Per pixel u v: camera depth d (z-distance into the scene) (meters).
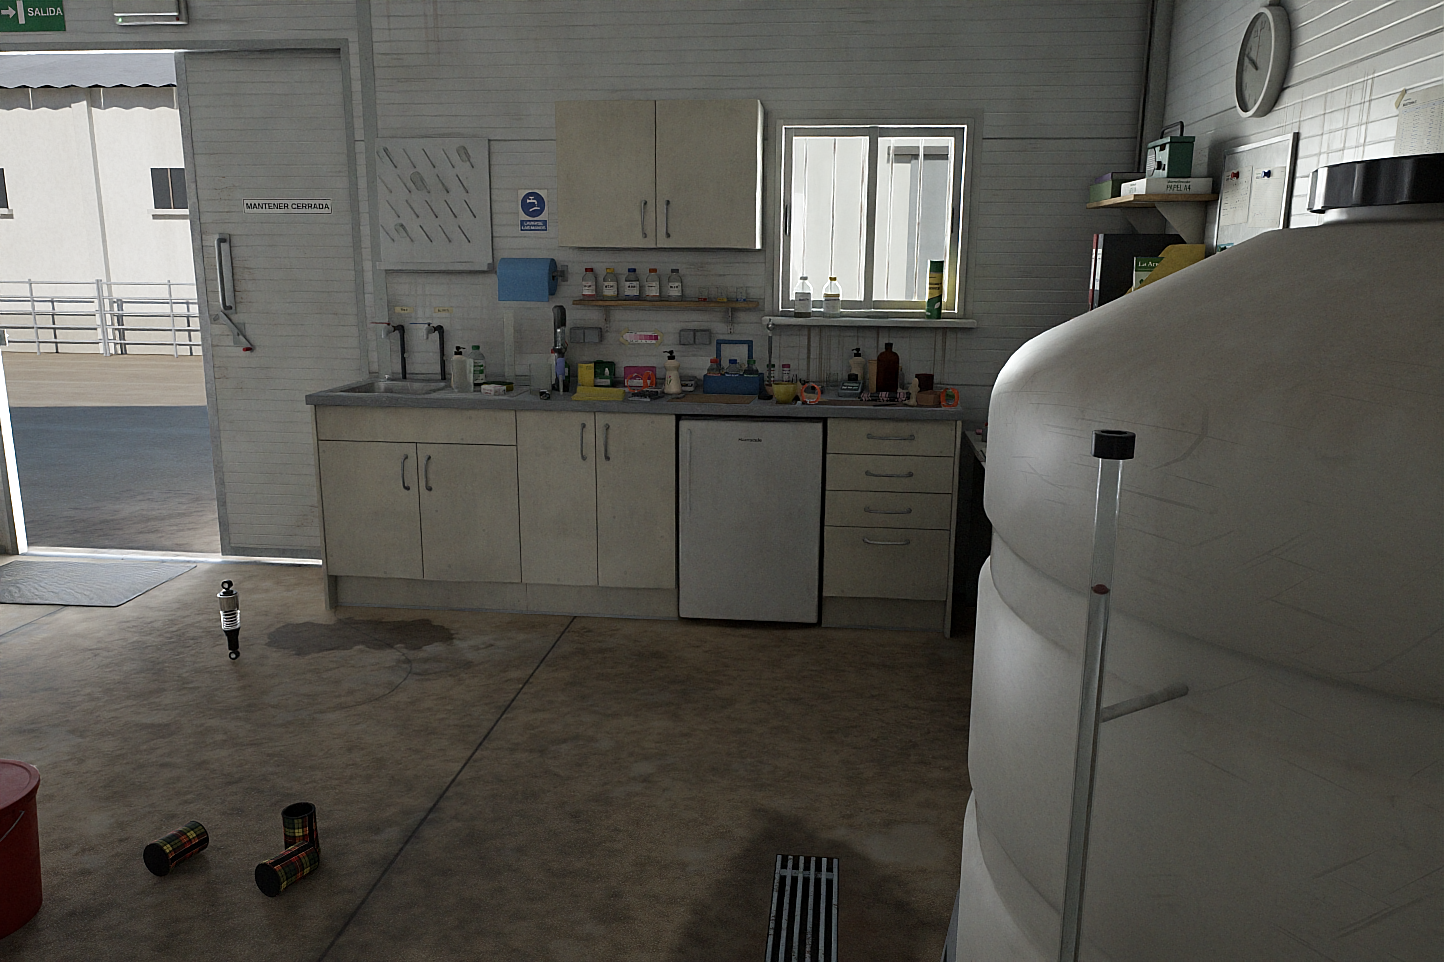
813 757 3.150
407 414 4.194
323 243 4.756
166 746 3.188
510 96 4.463
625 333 4.618
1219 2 3.504
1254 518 0.735
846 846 2.678
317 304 4.818
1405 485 0.666
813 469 4.045
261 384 4.927
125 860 2.592
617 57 4.384
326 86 4.609
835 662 3.885
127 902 2.425
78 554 5.169
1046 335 1.101
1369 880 0.712
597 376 4.517
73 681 3.661
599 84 4.414
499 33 4.415
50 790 2.924
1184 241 3.737
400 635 4.124
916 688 3.658
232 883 2.501
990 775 1.067
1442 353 0.714
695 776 3.030
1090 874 0.898
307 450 4.971
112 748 3.172
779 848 2.666
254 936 2.309
